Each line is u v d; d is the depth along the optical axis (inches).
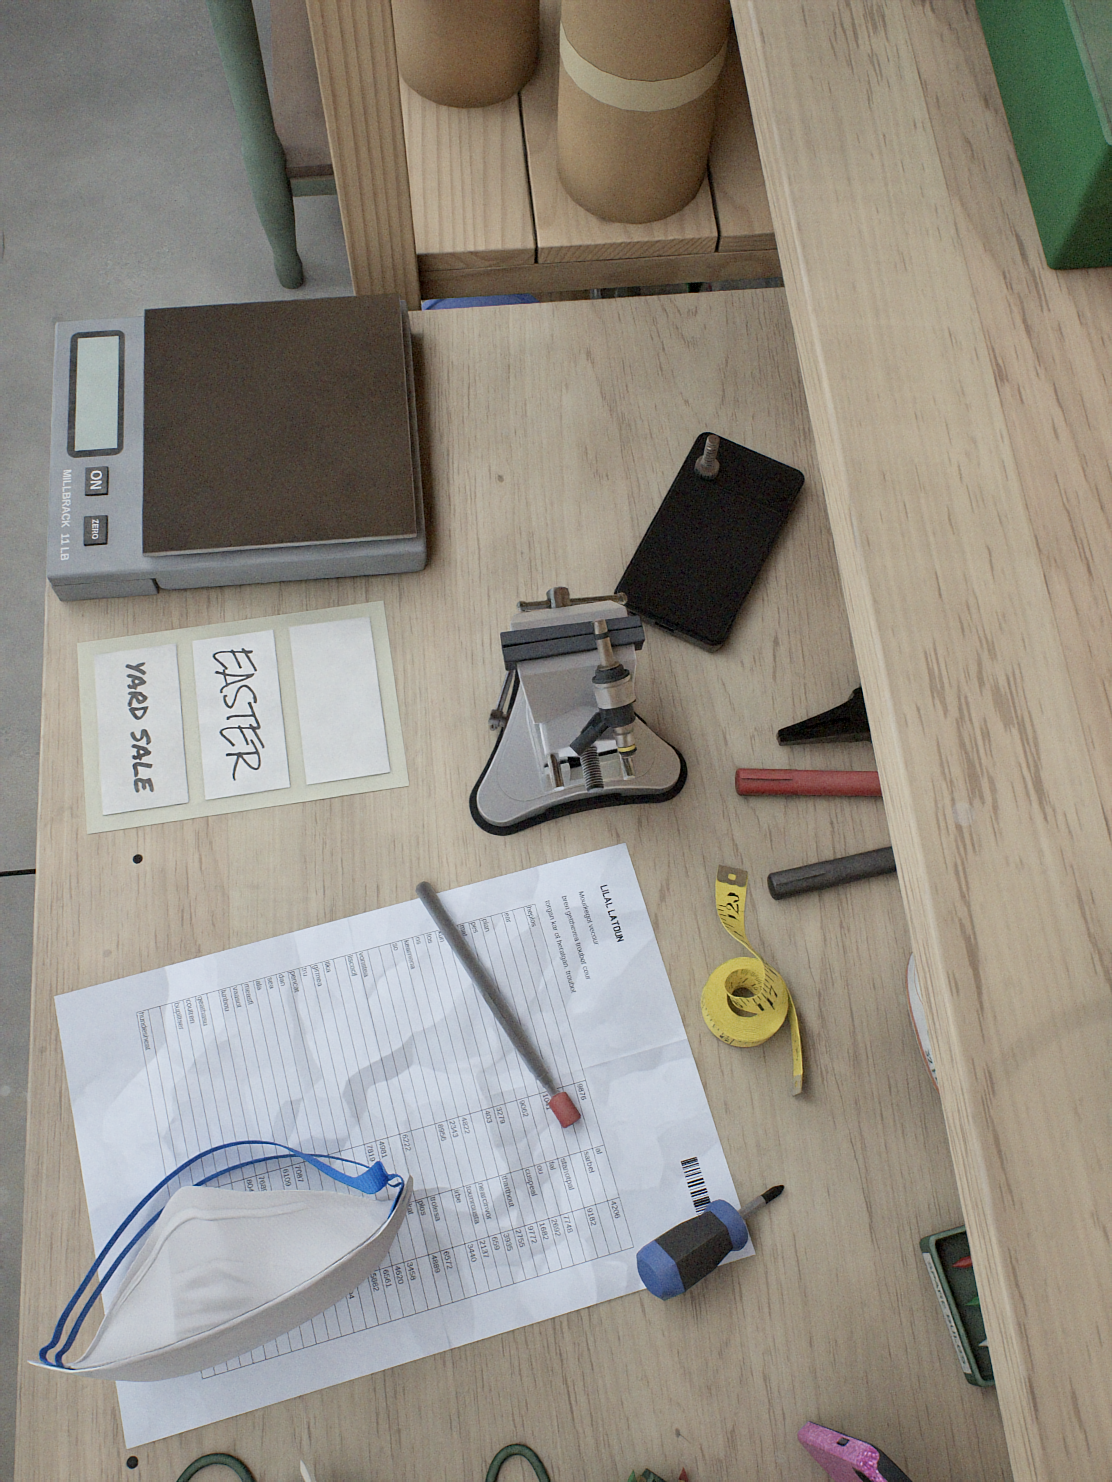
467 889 32.45
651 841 33.01
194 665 34.29
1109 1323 11.07
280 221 74.32
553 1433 28.44
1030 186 15.01
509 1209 29.94
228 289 79.63
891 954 32.17
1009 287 14.69
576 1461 28.27
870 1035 31.49
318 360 35.58
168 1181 29.84
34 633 71.64
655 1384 28.81
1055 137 13.99
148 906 32.16
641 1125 30.63
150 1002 31.34
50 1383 28.55
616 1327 29.18
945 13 16.07
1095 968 12.10
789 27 15.94
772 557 35.82
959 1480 28.31
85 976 31.55
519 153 40.37
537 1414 28.56
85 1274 29.31
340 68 31.99
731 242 39.80
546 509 36.16
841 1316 29.36
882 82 15.67
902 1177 30.40
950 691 13.01
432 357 37.77
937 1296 29.38
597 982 31.74
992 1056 11.81
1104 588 13.44
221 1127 30.40
